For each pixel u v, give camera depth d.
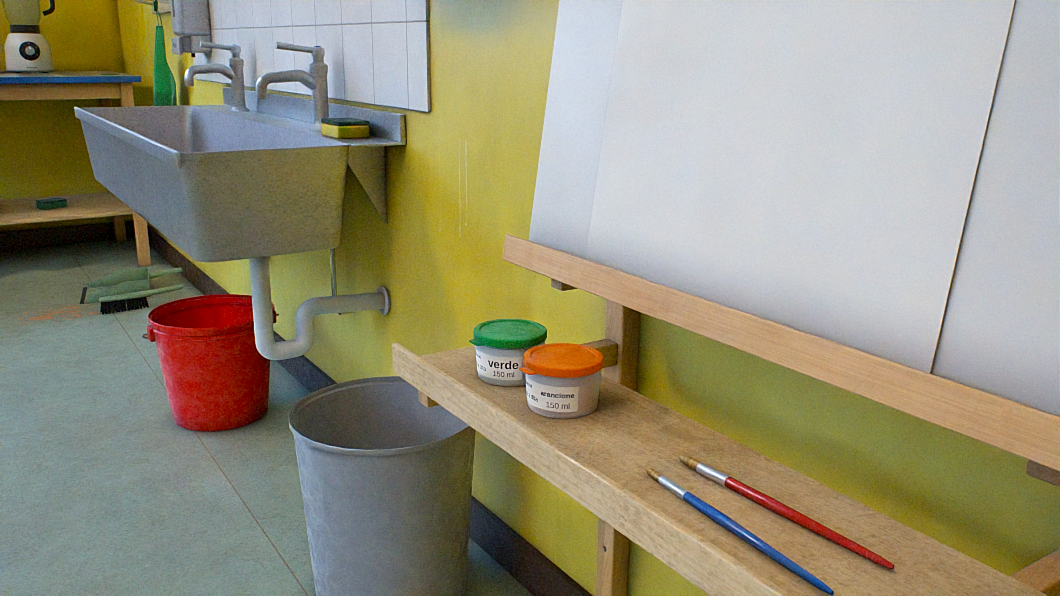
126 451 1.950
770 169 0.768
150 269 3.520
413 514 1.289
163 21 3.150
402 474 1.261
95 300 3.063
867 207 0.689
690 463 0.761
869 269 0.687
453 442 1.299
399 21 1.579
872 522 0.681
